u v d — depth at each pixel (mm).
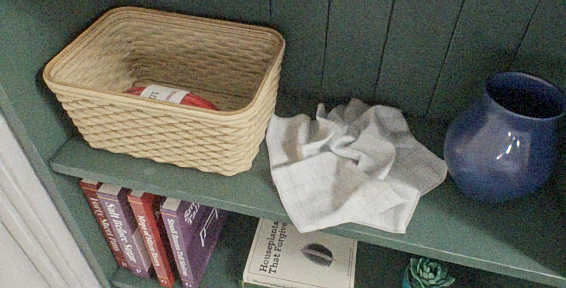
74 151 617
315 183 567
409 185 559
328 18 640
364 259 869
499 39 571
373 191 530
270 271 790
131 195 637
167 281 804
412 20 584
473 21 564
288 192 560
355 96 691
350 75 667
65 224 717
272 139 638
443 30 582
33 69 548
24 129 552
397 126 651
